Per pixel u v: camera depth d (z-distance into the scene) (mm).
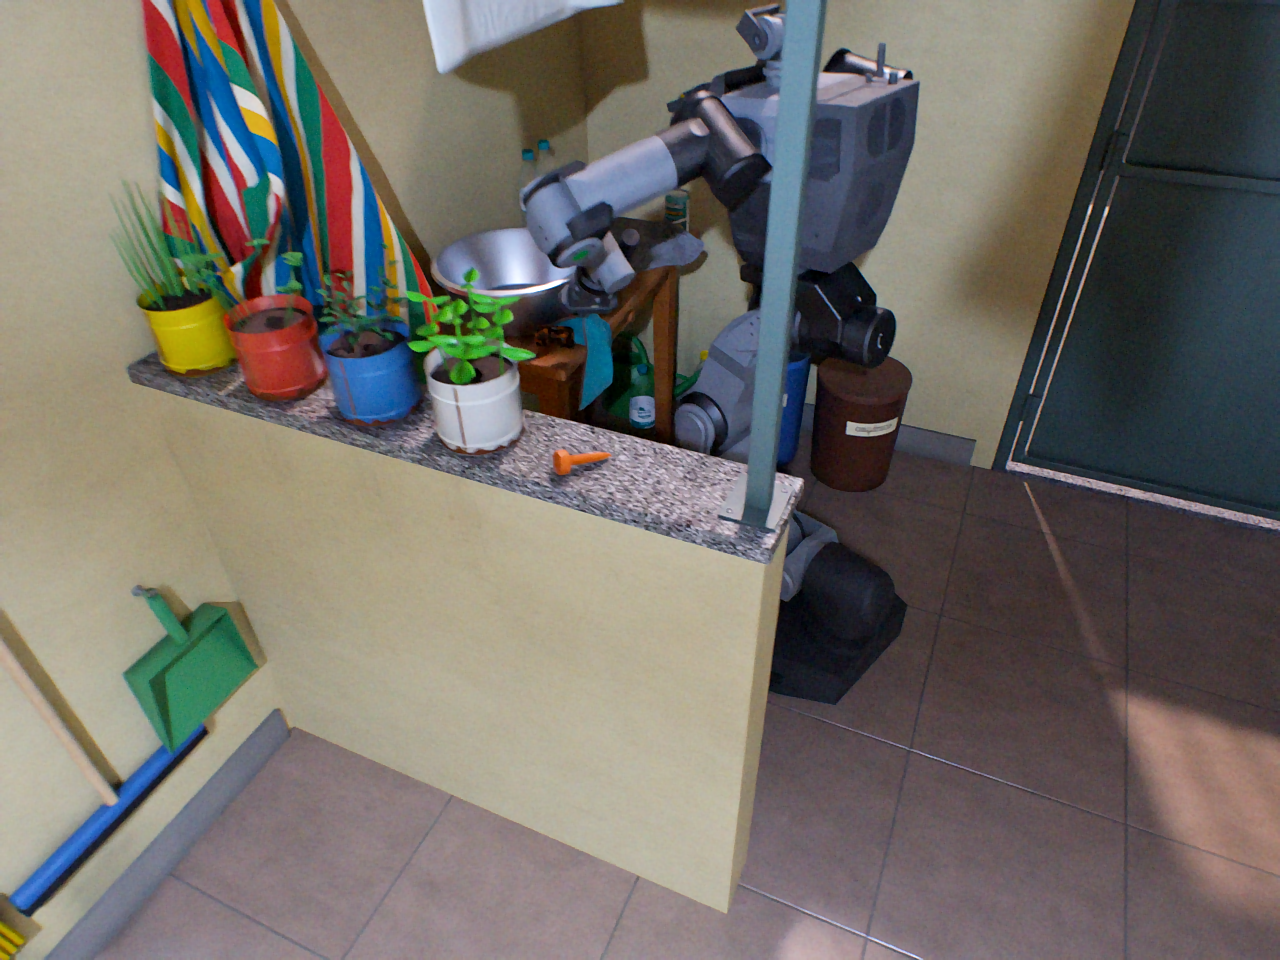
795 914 1678
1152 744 1960
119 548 1479
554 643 1381
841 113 1333
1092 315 2385
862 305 1595
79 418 1353
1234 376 2326
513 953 1631
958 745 1967
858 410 2479
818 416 2615
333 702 1868
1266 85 1936
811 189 1434
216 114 1347
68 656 1439
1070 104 2085
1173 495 2565
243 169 1394
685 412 1937
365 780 1924
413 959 1626
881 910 1681
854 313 1582
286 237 1458
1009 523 2554
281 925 1679
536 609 1346
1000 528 2538
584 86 2566
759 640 1199
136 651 1565
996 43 2075
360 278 1674
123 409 1420
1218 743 1959
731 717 1299
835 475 2659
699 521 1083
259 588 1698
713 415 1914
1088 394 2518
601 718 1454
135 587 1527
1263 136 1997
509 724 1599
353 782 1921
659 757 1450
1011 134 2175
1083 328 2418
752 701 1284
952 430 2731
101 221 1308
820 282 1569
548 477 1158
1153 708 2036
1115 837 1789
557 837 1798
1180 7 1920
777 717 2035
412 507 1324
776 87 1473
